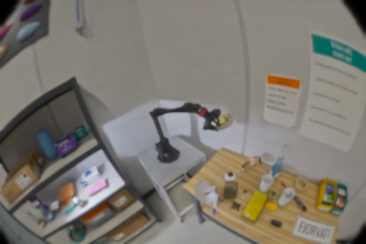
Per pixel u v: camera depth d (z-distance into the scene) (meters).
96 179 0.944
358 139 0.179
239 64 0.645
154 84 1.354
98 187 0.832
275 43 0.426
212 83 0.857
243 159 0.913
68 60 0.671
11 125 0.229
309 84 0.388
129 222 1.095
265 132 0.727
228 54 0.657
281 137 0.649
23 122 0.474
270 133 0.701
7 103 0.288
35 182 0.396
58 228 0.458
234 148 0.998
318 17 0.146
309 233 0.260
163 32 0.892
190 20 0.676
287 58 0.422
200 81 0.923
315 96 0.384
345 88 0.208
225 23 0.546
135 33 1.001
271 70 0.524
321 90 0.342
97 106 0.992
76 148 0.664
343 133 0.282
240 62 0.633
